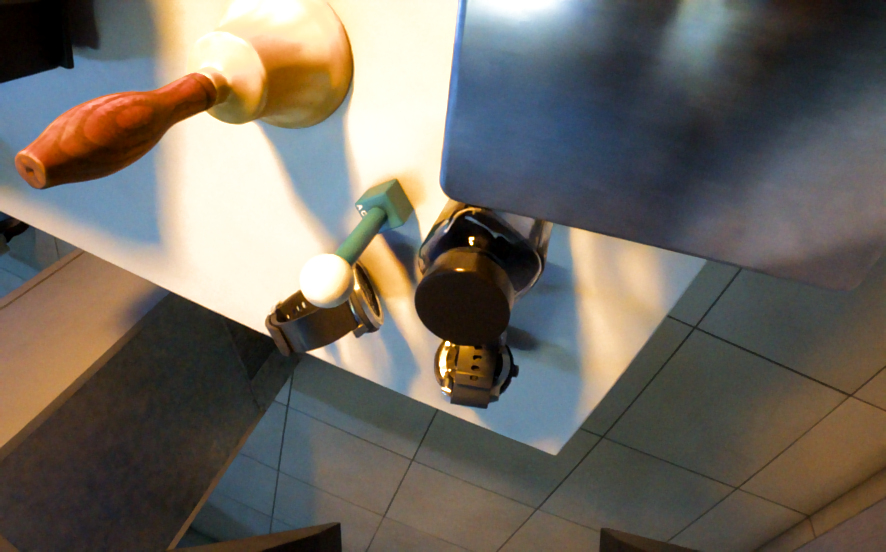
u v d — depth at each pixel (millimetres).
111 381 894
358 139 291
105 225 386
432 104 269
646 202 111
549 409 372
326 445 1828
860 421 1199
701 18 88
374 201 287
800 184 100
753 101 94
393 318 360
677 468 1454
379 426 1681
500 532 1875
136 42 289
